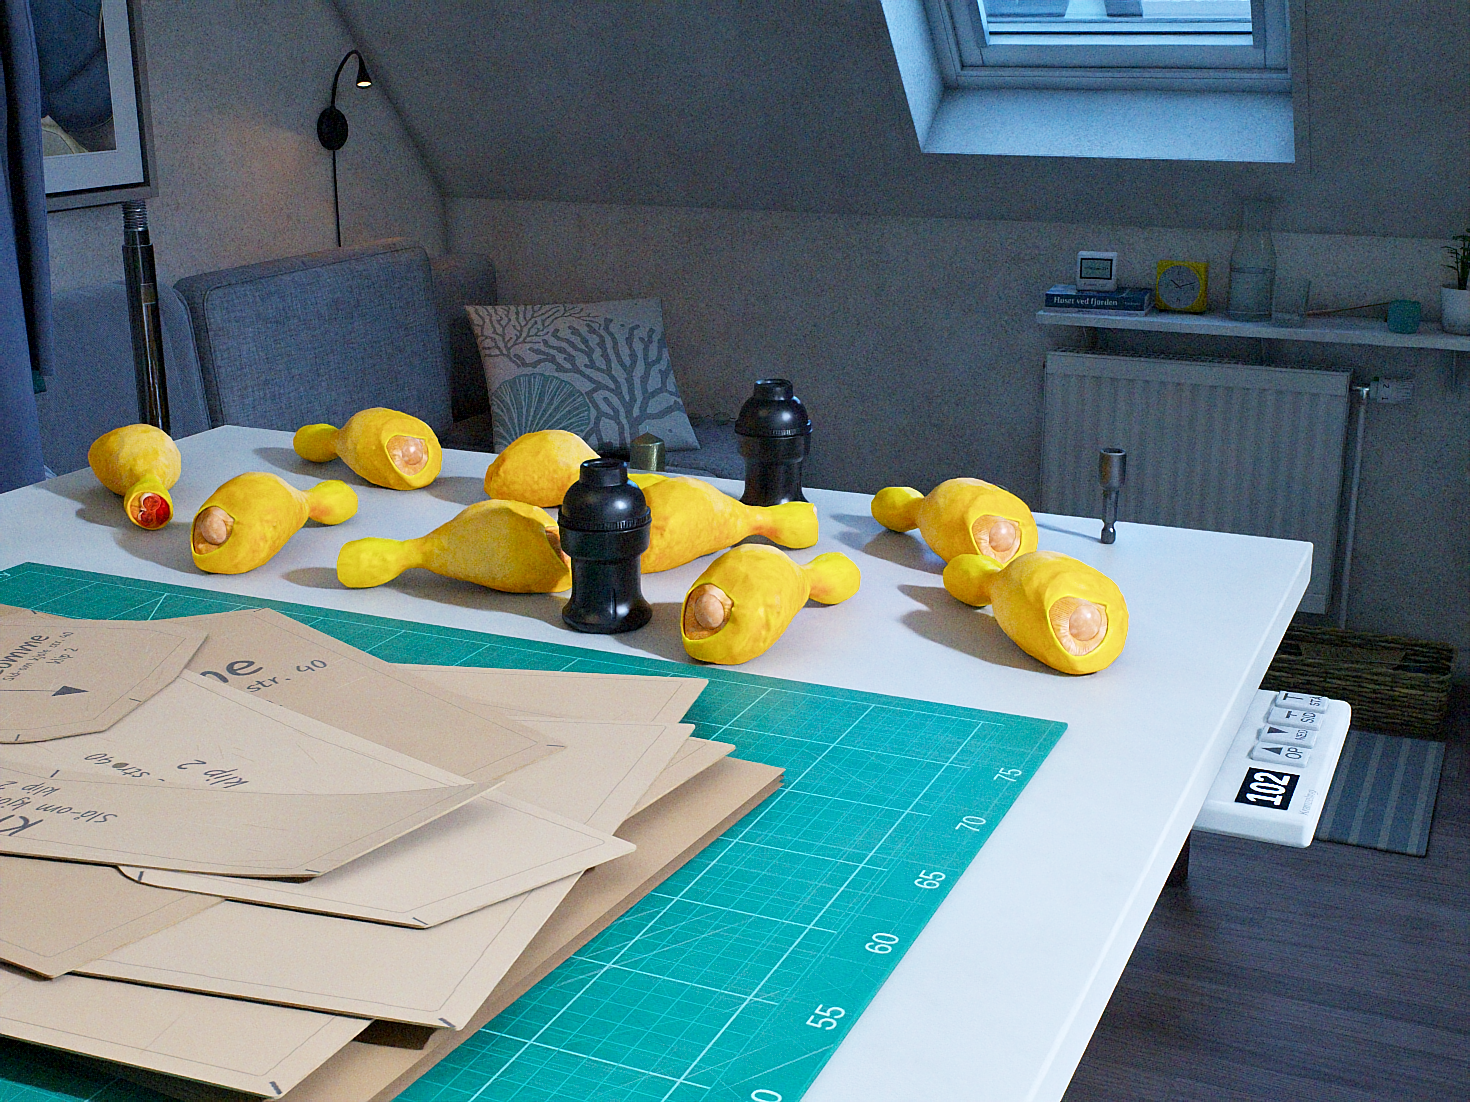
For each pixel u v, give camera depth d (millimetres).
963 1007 563
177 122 3497
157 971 552
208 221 3609
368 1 3851
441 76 3986
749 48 3612
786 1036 542
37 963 555
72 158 3213
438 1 3782
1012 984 576
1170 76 3580
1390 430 3595
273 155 3768
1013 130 3667
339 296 3482
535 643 882
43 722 737
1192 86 3579
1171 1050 2377
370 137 4066
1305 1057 2360
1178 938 2664
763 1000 562
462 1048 537
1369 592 3696
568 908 609
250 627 858
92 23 3220
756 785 705
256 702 762
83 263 3315
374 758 704
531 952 580
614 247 4210
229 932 575
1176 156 3503
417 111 4118
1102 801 709
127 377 2959
